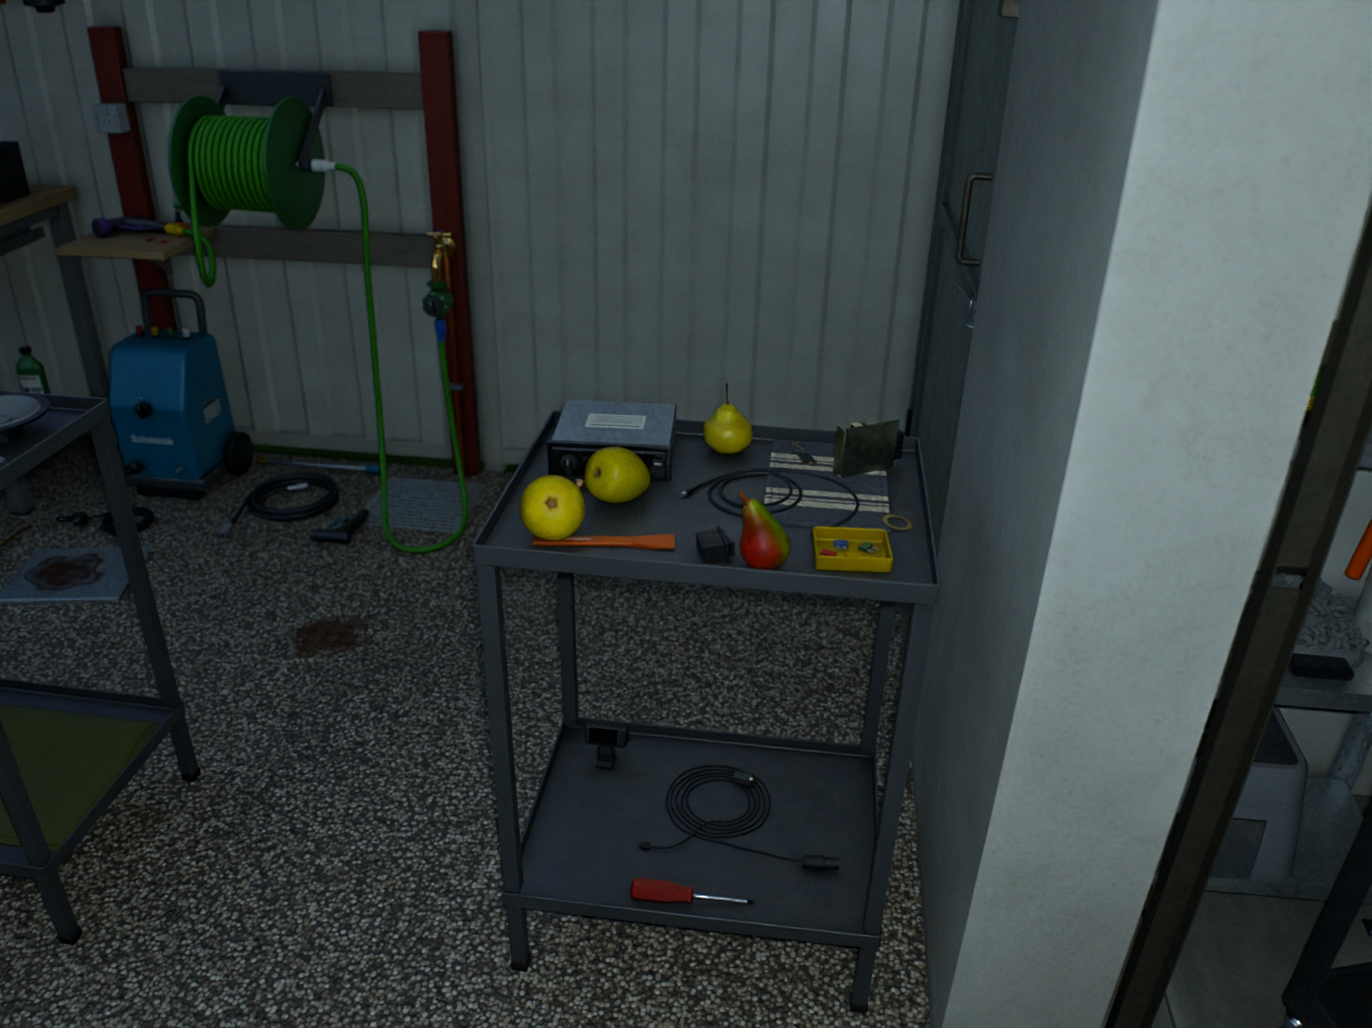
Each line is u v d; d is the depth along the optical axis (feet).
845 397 10.428
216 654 8.330
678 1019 5.640
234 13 9.391
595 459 4.974
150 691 7.900
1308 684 5.476
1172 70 3.144
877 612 9.116
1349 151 3.182
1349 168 3.205
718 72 9.162
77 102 9.939
